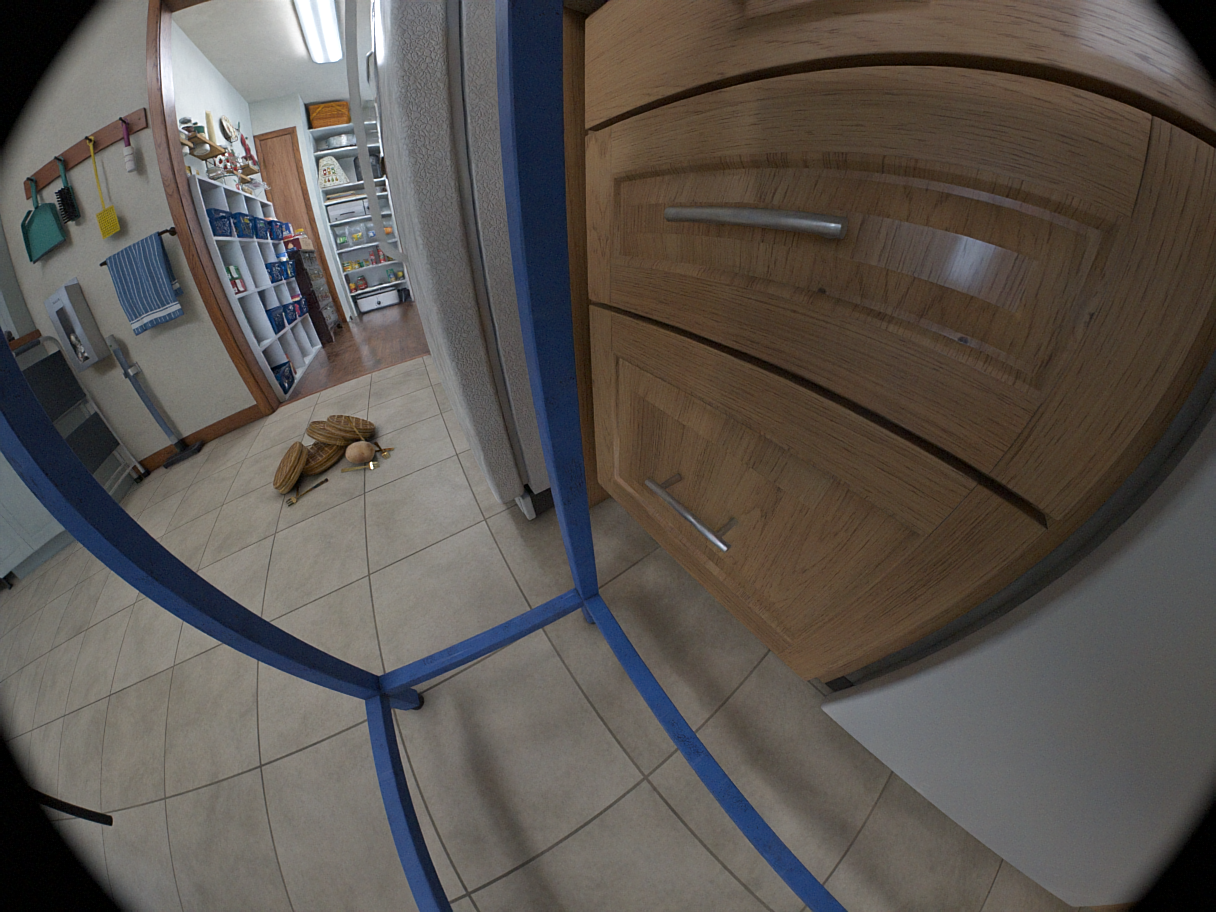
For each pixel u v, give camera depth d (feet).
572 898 0.565
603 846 0.757
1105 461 0.212
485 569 1.886
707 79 0.496
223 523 1.801
